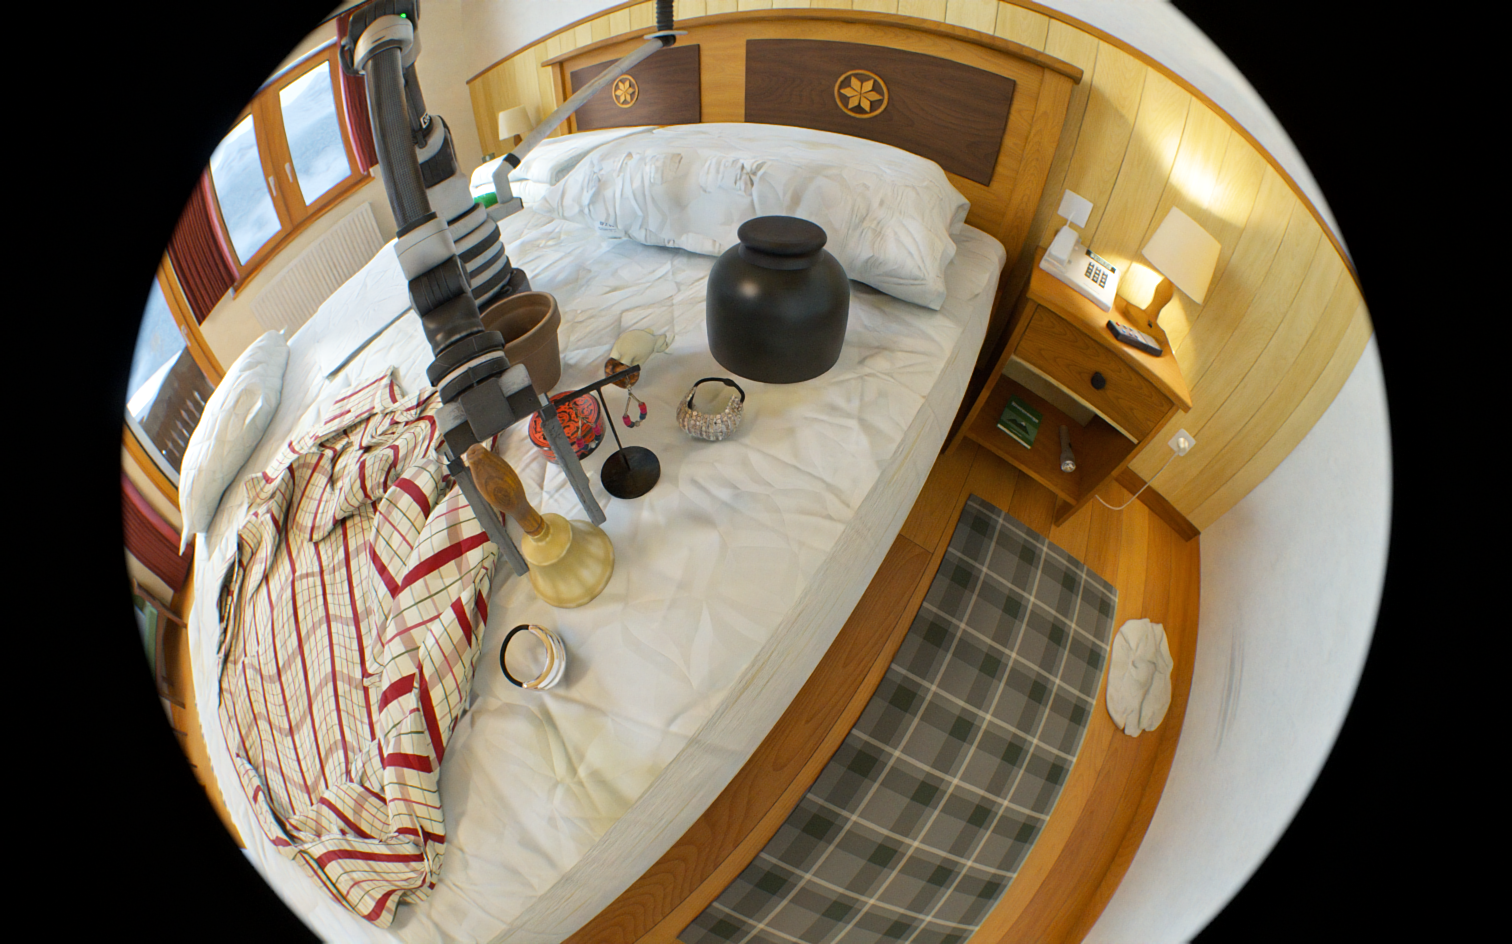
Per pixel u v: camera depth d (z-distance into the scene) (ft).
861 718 2.289
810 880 1.644
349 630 0.825
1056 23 0.762
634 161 1.580
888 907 1.465
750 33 2.030
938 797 1.935
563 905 0.536
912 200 1.374
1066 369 2.147
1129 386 1.850
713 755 0.838
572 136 3.144
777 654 0.970
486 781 0.685
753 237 1.103
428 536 0.959
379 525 0.952
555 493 1.176
